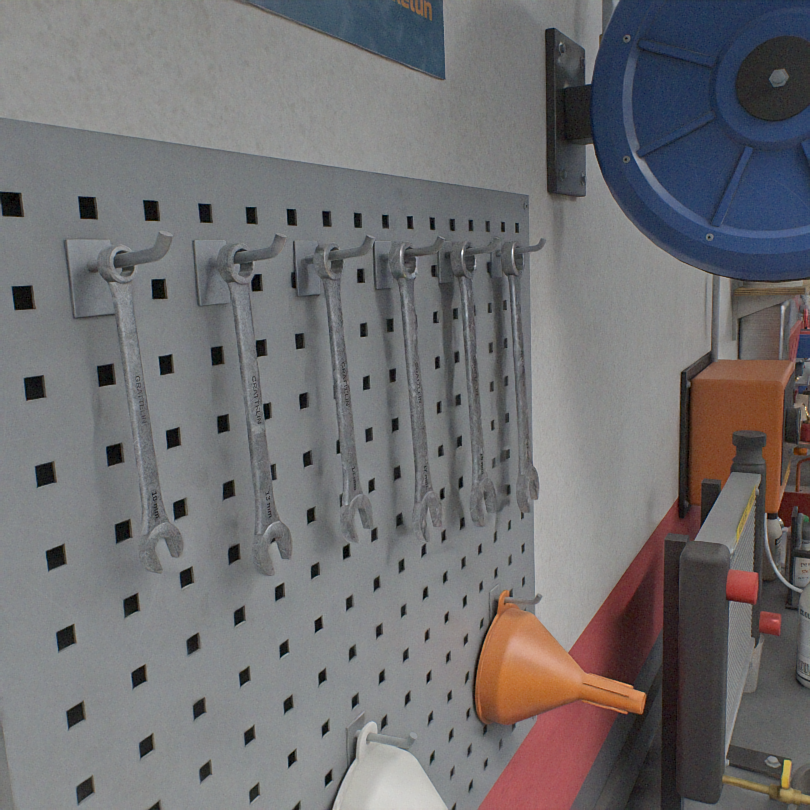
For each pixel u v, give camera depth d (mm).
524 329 850
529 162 890
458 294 704
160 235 336
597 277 1145
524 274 842
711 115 842
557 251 987
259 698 486
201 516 435
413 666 662
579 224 1060
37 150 338
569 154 972
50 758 358
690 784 1128
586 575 1168
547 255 956
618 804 1336
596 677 772
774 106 807
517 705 766
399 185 605
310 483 522
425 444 602
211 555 443
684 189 873
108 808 388
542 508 983
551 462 1005
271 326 480
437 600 696
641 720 1498
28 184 335
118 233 377
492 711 772
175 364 413
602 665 1273
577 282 1064
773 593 2210
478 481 686
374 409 589
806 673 1723
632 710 748
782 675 1785
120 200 377
